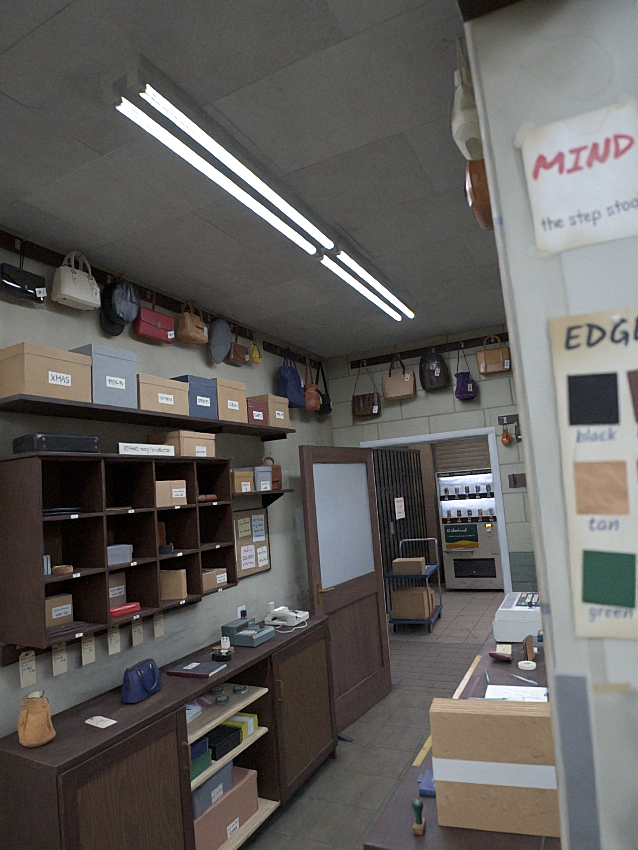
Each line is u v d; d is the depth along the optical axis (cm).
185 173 190.6
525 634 246.3
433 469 917.3
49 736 180.1
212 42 134.1
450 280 316.7
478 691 196.0
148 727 199.1
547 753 112.7
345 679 382.6
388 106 163.7
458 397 412.9
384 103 162.3
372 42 138.1
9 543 191.2
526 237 63.2
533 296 62.4
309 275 293.7
